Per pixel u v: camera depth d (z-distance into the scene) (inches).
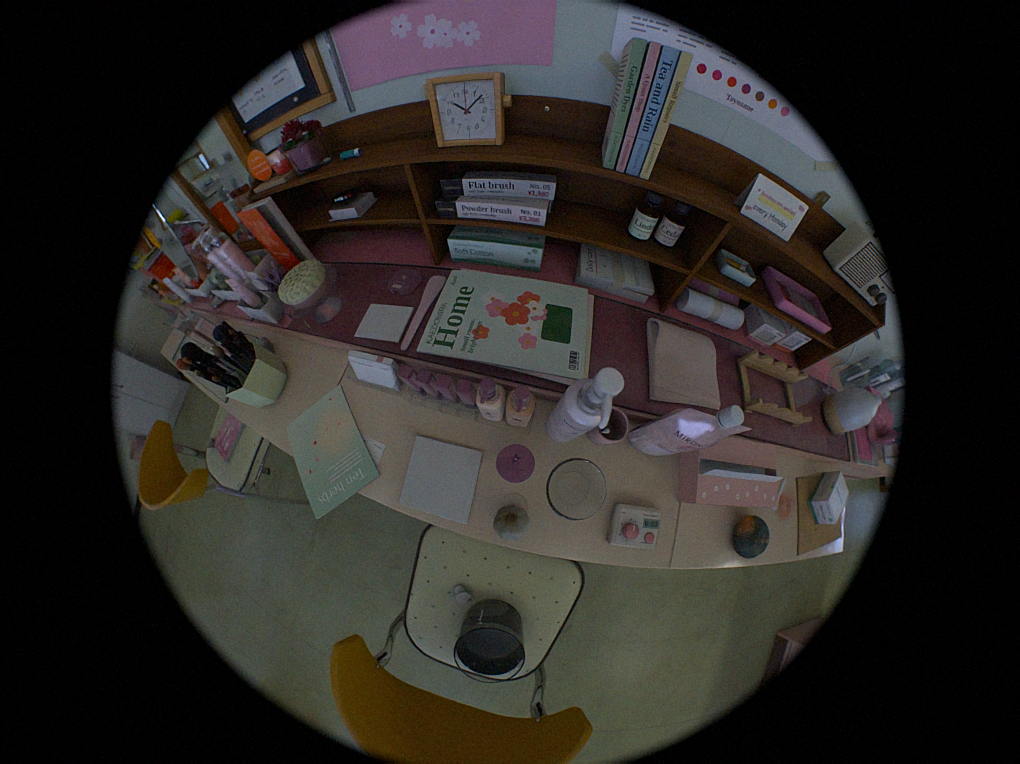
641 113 5.61
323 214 15.38
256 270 15.67
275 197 13.44
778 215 6.90
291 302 11.82
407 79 7.94
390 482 12.45
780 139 5.16
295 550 32.09
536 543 11.24
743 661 19.85
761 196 6.79
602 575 32.12
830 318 10.48
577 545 11.13
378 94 8.69
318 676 21.12
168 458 15.58
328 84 7.20
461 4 3.89
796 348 14.35
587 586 31.51
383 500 12.03
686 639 25.09
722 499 9.98
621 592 30.62
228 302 18.08
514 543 11.26
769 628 21.84
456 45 6.08
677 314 15.72
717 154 7.73
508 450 11.90
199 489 14.48
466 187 12.01
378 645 26.24
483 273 15.85
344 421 13.64
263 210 11.32
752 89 3.91
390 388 14.38
